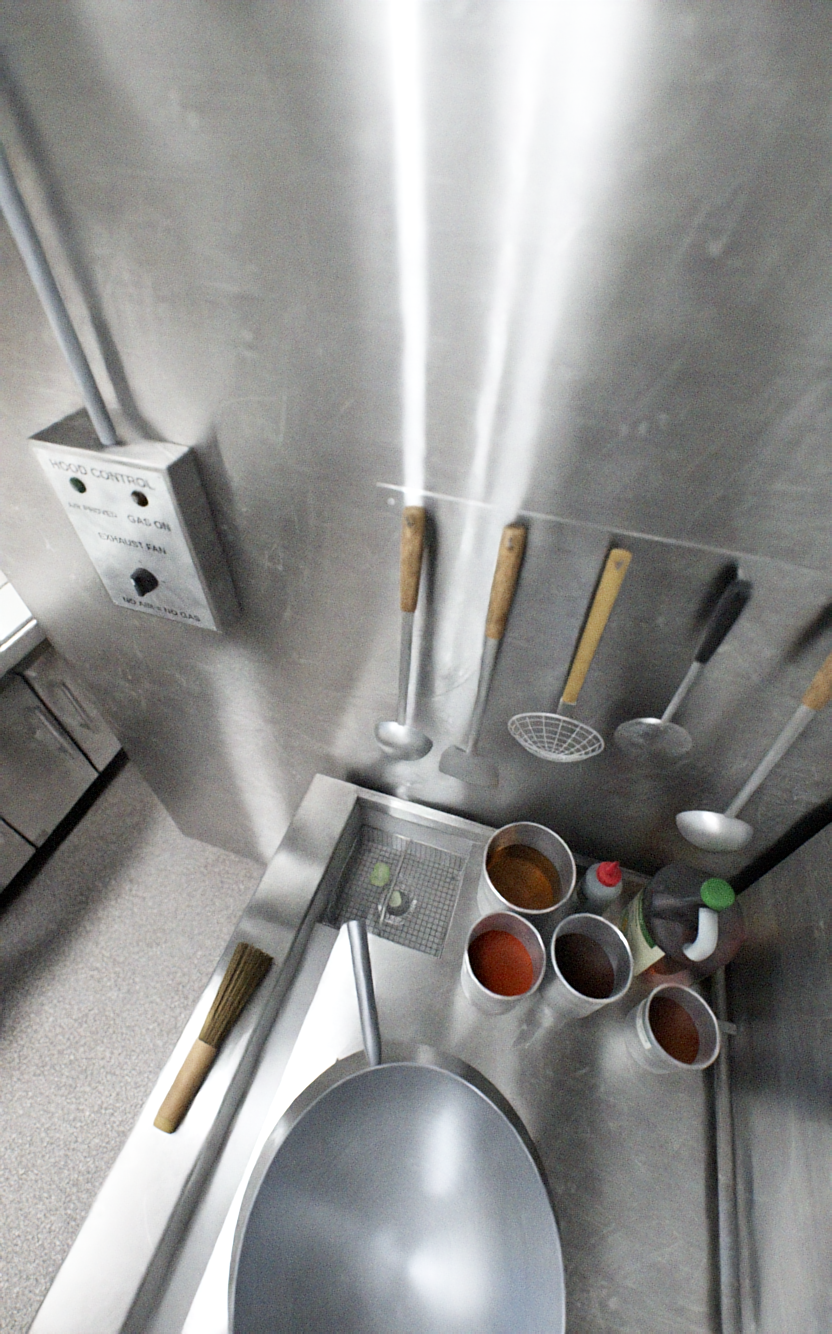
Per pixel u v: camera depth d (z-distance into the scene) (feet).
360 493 2.280
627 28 1.198
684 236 1.408
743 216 1.349
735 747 2.648
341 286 1.743
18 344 2.283
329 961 3.363
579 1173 2.748
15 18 1.517
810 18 1.116
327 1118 2.664
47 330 2.192
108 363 2.212
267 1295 2.284
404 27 1.300
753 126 1.241
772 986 2.821
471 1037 3.120
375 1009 2.855
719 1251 2.579
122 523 2.573
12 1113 4.815
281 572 2.768
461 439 1.978
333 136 1.485
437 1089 2.734
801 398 1.575
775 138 1.244
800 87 1.182
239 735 4.204
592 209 1.426
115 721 4.753
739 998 3.108
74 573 3.345
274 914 3.383
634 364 1.644
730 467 1.765
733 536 1.921
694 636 2.268
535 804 3.582
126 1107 4.862
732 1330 2.335
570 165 1.380
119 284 1.965
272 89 1.455
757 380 1.577
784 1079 2.542
